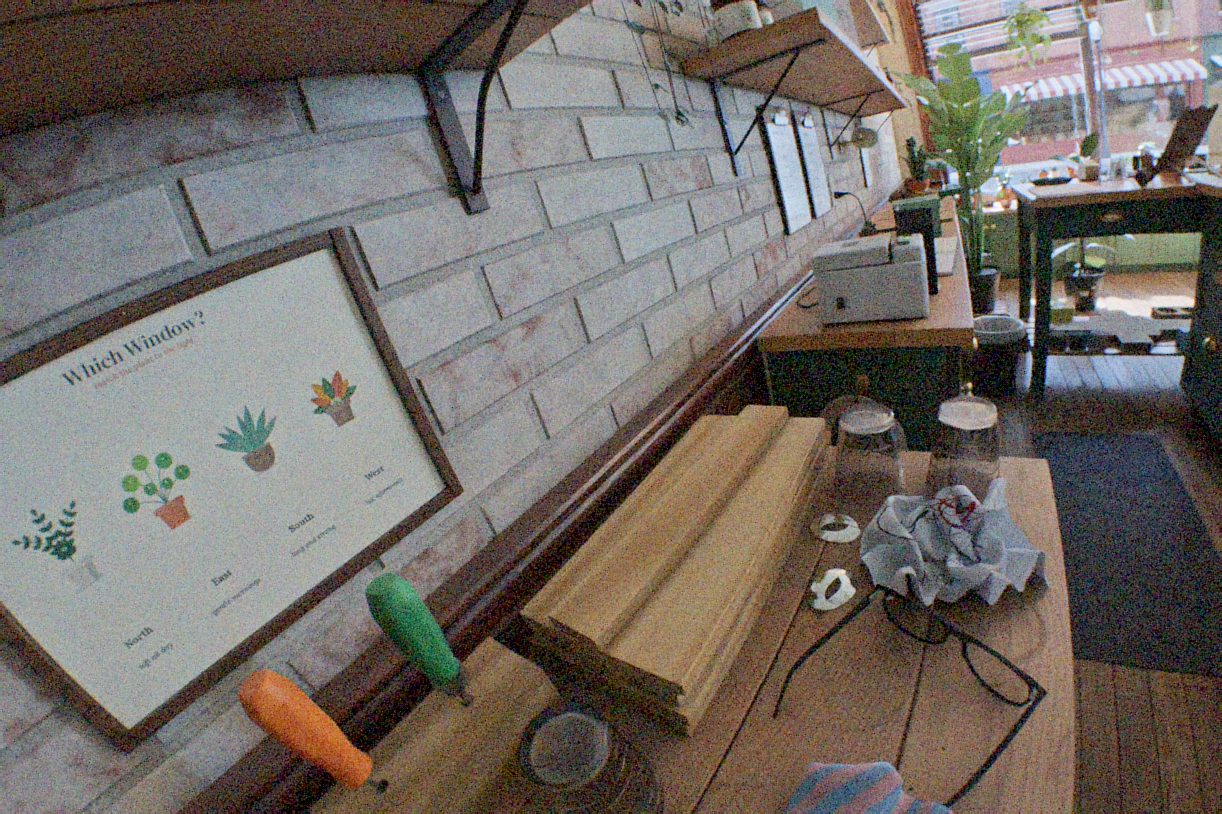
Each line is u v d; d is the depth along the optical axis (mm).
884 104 1591
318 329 302
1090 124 2423
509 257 440
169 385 229
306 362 297
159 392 225
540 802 281
